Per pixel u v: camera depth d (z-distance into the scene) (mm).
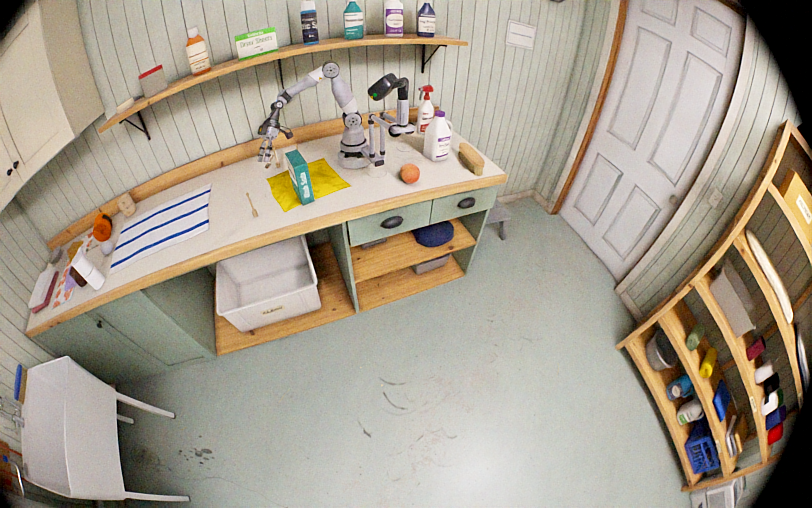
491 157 1923
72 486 269
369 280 1762
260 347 1582
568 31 1178
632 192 1477
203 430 1219
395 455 1205
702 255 923
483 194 1216
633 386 1267
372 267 1434
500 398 1367
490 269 1937
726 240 571
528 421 1262
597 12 948
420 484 1099
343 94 917
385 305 1772
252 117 1142
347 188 1067
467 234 1575
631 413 1153
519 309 1723
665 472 782
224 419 1280
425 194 1051
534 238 2131
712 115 592
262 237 913
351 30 858
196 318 1320
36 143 394
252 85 1023
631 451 988
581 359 1457
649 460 897
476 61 1284
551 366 1455
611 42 1001
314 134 1331
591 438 1122
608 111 1406
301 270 1812
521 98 1572
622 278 1754
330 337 1635
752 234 457
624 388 1274
